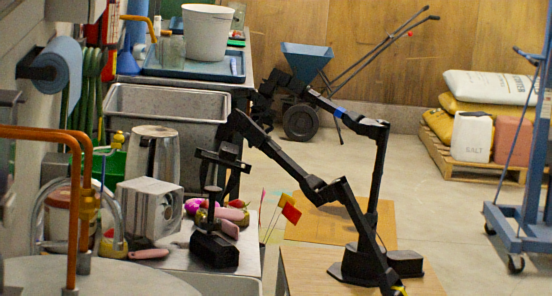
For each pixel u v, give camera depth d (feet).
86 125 13.627
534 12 29.806
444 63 30.034
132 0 20.114
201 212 11.716
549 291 19.948
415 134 30.355
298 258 12.655
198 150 10.724
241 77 18.474
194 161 16.404
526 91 28.159
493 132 27.662
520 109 28.326
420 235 22.345
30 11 11.192
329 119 30.224
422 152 28.659
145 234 10.843
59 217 10.533
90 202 7.497
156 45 20.600
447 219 23.498
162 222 10.909
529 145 26.316
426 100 30.225
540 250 20.597
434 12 29.754
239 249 11.206
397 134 30.255
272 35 29.795
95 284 7.467
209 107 18.071
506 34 29.912
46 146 13.134
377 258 10.510
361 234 10.517
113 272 7.727
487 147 26.351
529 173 20.632
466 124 26.223
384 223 22.823
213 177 16.494
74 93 11.116
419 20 29.789
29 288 7.294
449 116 28.601
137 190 10.806
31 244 9.359
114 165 13.470
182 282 7.750
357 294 11.778
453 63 30.038
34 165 12.221
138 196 10.832
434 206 24.298
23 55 10.924
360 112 30.203
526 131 26.246
